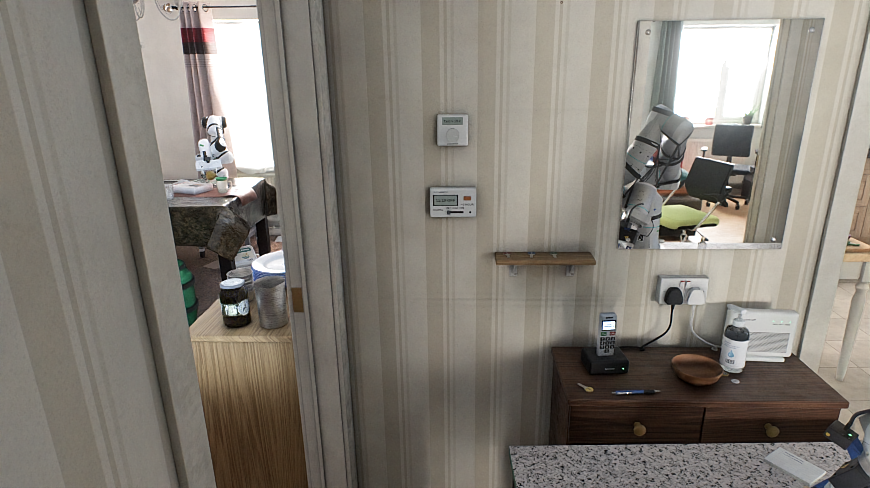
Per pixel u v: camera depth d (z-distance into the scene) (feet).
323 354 5.623
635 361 5.656
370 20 5.087
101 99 1.956
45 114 1.693
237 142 18.494
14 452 1.575
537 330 6.014
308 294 5.419
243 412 6.342
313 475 6.102
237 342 6.059
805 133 5.269
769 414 5.044
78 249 1.839
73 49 1.816
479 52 5.142
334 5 5.058
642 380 5.317
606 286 5.826
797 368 5.490
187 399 2.471
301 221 5.187
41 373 1.677
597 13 5.003
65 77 1.779
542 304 5.916
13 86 1.573
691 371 5.422
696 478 4.244
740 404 4.977
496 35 5.090
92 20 1.880
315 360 5.648
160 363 2.293
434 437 6.494
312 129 4.915
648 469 4.344
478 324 6.016
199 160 14.978
